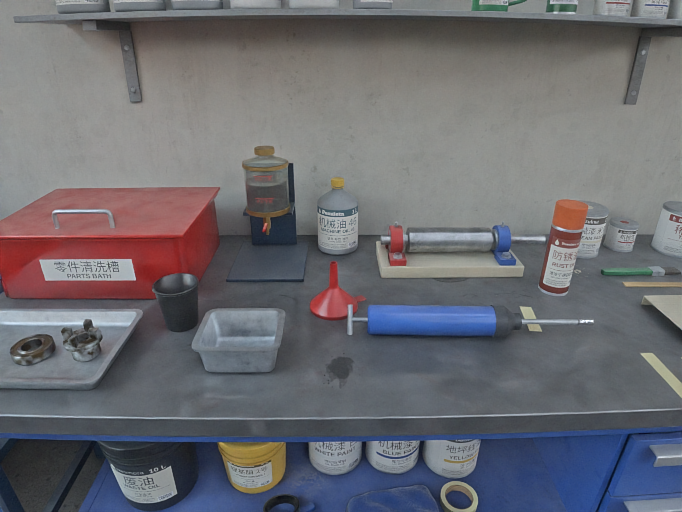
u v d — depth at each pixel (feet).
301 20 3.541
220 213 4.236
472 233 3.550
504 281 3.460
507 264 3.481
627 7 3.081
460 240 3.538
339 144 3.975
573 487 3.004
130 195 3.677
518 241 3.607
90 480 4.963
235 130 3.907
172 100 3.787
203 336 2.514
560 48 3.651
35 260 3.041
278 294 3.277
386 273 3.480
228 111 3.836
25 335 2.776
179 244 3.027
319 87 3.765
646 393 2.342
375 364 2.577
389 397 2.338
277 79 3.732
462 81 3.759
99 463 5.175
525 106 3.853
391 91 3.788
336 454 4.294
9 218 3.211
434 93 3.799
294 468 4.487
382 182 4.131
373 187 4.150
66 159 3.984
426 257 3.611
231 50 3.627
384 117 3.880
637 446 2.454
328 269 3.633
